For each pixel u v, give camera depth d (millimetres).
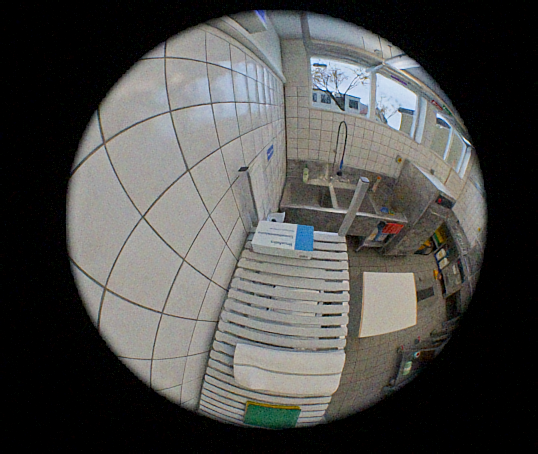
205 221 340
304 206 1508
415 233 1161
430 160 917
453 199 513
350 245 2086
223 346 278
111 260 72
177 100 133
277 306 396
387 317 585
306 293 423
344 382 509
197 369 170
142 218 144
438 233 1415
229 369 209
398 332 802
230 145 397
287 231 539
